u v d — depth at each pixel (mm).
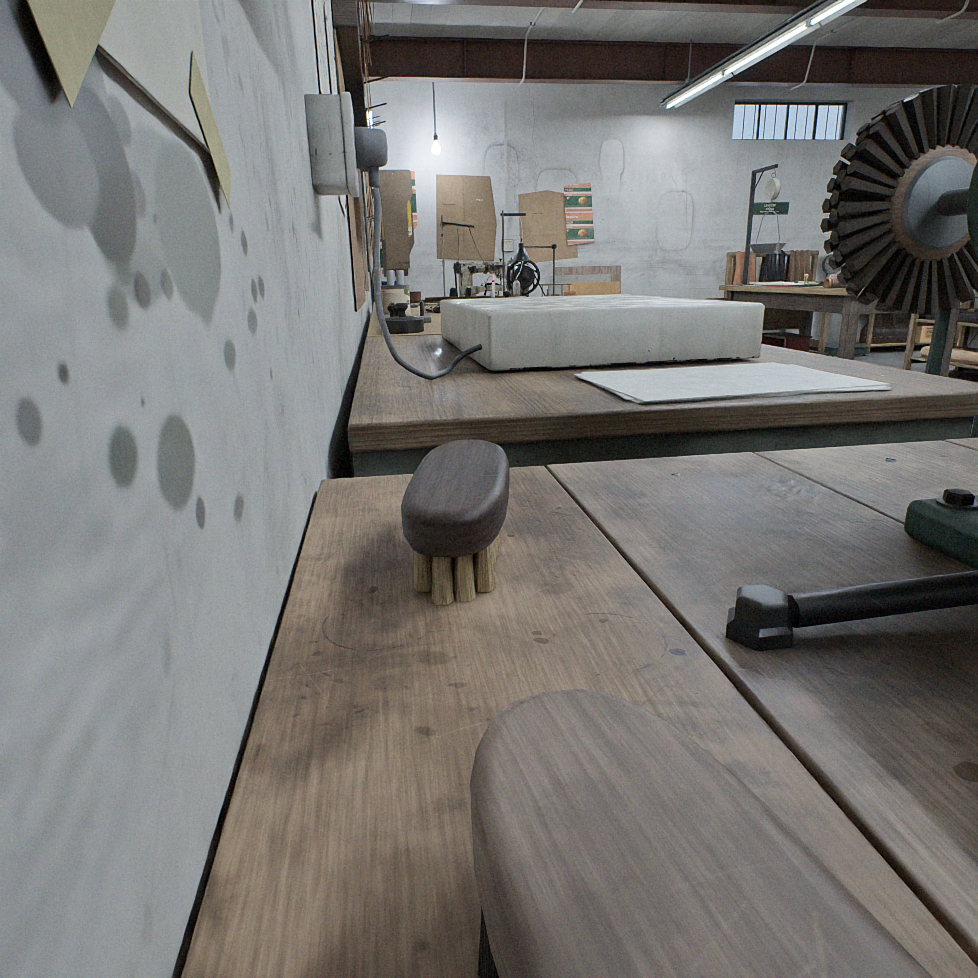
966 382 721
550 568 344
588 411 622
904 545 360
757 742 215
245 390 275
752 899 108
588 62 6372
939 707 229
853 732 217
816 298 4479
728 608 298
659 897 109
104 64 149
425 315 1850
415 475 346
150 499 159
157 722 154
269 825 187
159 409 170
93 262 136
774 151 7593
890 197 419
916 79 6857
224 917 160
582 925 105
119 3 153
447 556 293
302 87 608
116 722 133
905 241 426
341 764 209
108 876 125
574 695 162
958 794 191
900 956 100
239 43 313
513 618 295
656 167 7457
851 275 433
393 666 261
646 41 6330
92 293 135
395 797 196
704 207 7657
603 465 521
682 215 7647
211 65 253
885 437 685
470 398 699
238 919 159
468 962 148
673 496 447
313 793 198
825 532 380
